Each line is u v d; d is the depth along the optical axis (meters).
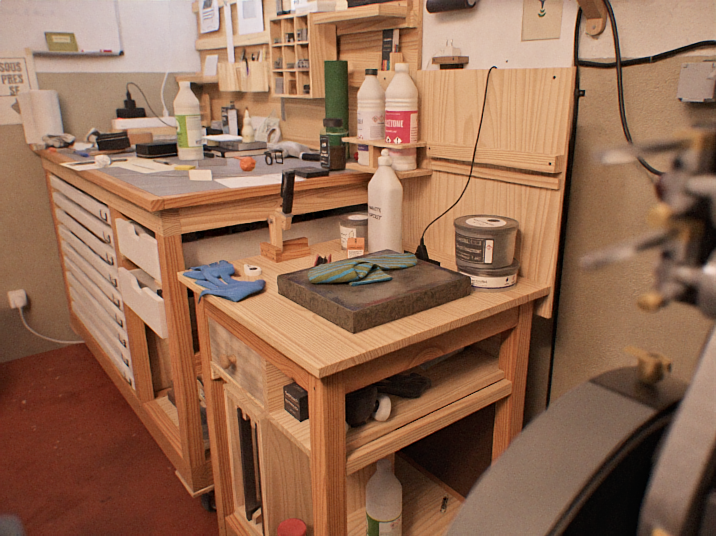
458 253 1.272
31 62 2.481
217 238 1.552
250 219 1.527
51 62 2.538
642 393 0.545
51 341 2.816
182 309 1.471
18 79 2.470
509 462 0.496
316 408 1.014
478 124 1.359
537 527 0.446
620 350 1.414
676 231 0.393
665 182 0.391
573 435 0.499
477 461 1.555
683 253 0.396
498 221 1.276
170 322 1.485
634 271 1.346
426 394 1.262
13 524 0.354
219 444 1.495
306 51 2.009
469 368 1.373
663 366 0.553
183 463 1.649
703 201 0.395
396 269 1.260
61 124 2.539
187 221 1.423
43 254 2.702
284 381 1.200
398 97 1.428
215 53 2.764
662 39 1.200
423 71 1.467
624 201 1.333
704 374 0.403
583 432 0.500
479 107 1.347
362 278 1.171
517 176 1.285
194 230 1.440
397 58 1.723
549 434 0.507
